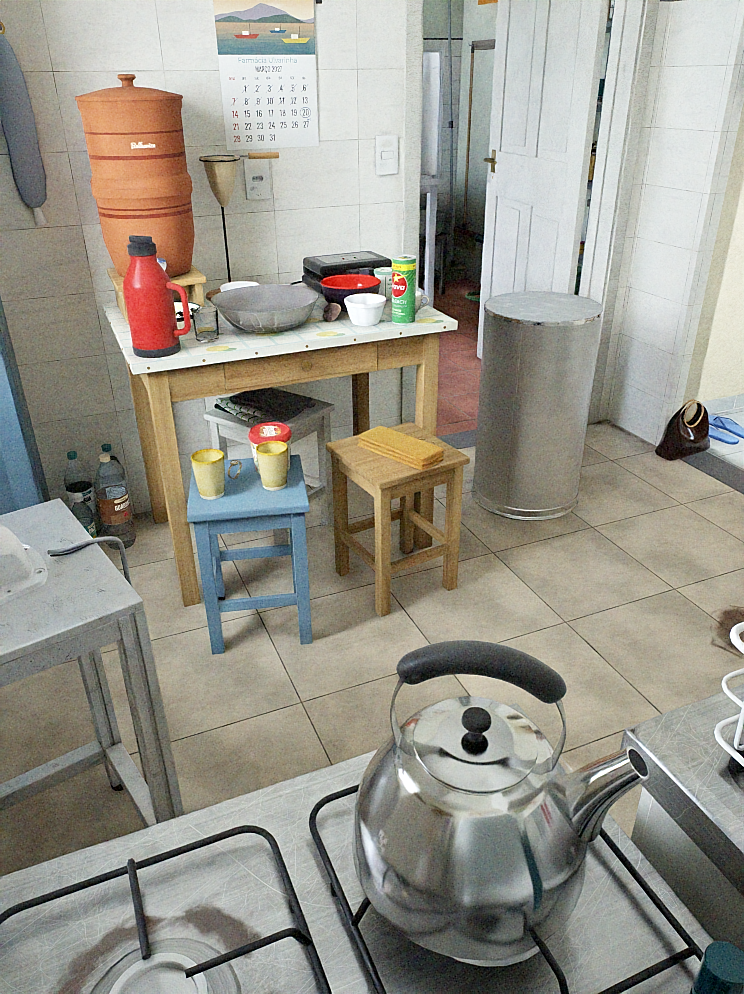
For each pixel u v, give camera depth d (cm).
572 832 51.6
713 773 61.8
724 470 300.9
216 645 206.6
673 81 275.8
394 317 213.3
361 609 225.1
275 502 190.2
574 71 300.1
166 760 125.2
